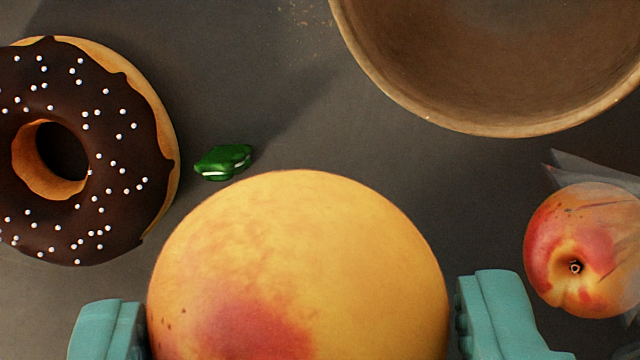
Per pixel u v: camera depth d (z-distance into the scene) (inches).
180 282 8.62
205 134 22.65
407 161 21.76
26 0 22.76
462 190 21.66
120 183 21.62
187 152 22.86
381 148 21.82
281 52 21.75
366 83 21.51
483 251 21.92
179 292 8.61
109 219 21.86
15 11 22.89
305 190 8.77
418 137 21.57
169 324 8.66
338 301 8.31
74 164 23.59
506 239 21.73
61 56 21.47
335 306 8.30
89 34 22.63
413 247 8.84
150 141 21.55
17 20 22.94
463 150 21.42
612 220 19.39
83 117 21.35
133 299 24.19
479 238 21.86
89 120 21.34
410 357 8.60
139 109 21.50
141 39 22.39
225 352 8.44
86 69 21.38
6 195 22.34
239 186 9.01
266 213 8.59
